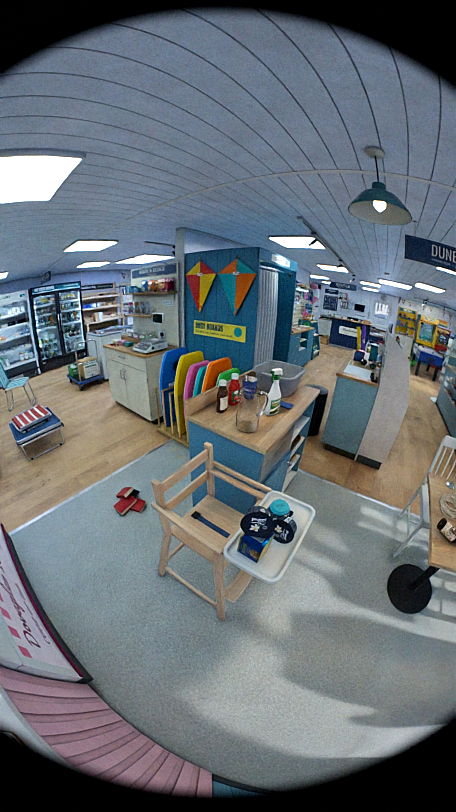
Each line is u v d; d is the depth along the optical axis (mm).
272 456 1236
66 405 3297
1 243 1359
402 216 597
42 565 1132
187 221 2006
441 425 2974
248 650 831
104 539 1457
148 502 1834
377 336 6680
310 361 5793
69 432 2657
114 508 1735
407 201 777
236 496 1320
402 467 2168
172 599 1121
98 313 5420
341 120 352
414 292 4603
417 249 1068
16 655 249
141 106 350
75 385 4019
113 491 1901
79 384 3700
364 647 709
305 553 1420
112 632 855
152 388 2710
